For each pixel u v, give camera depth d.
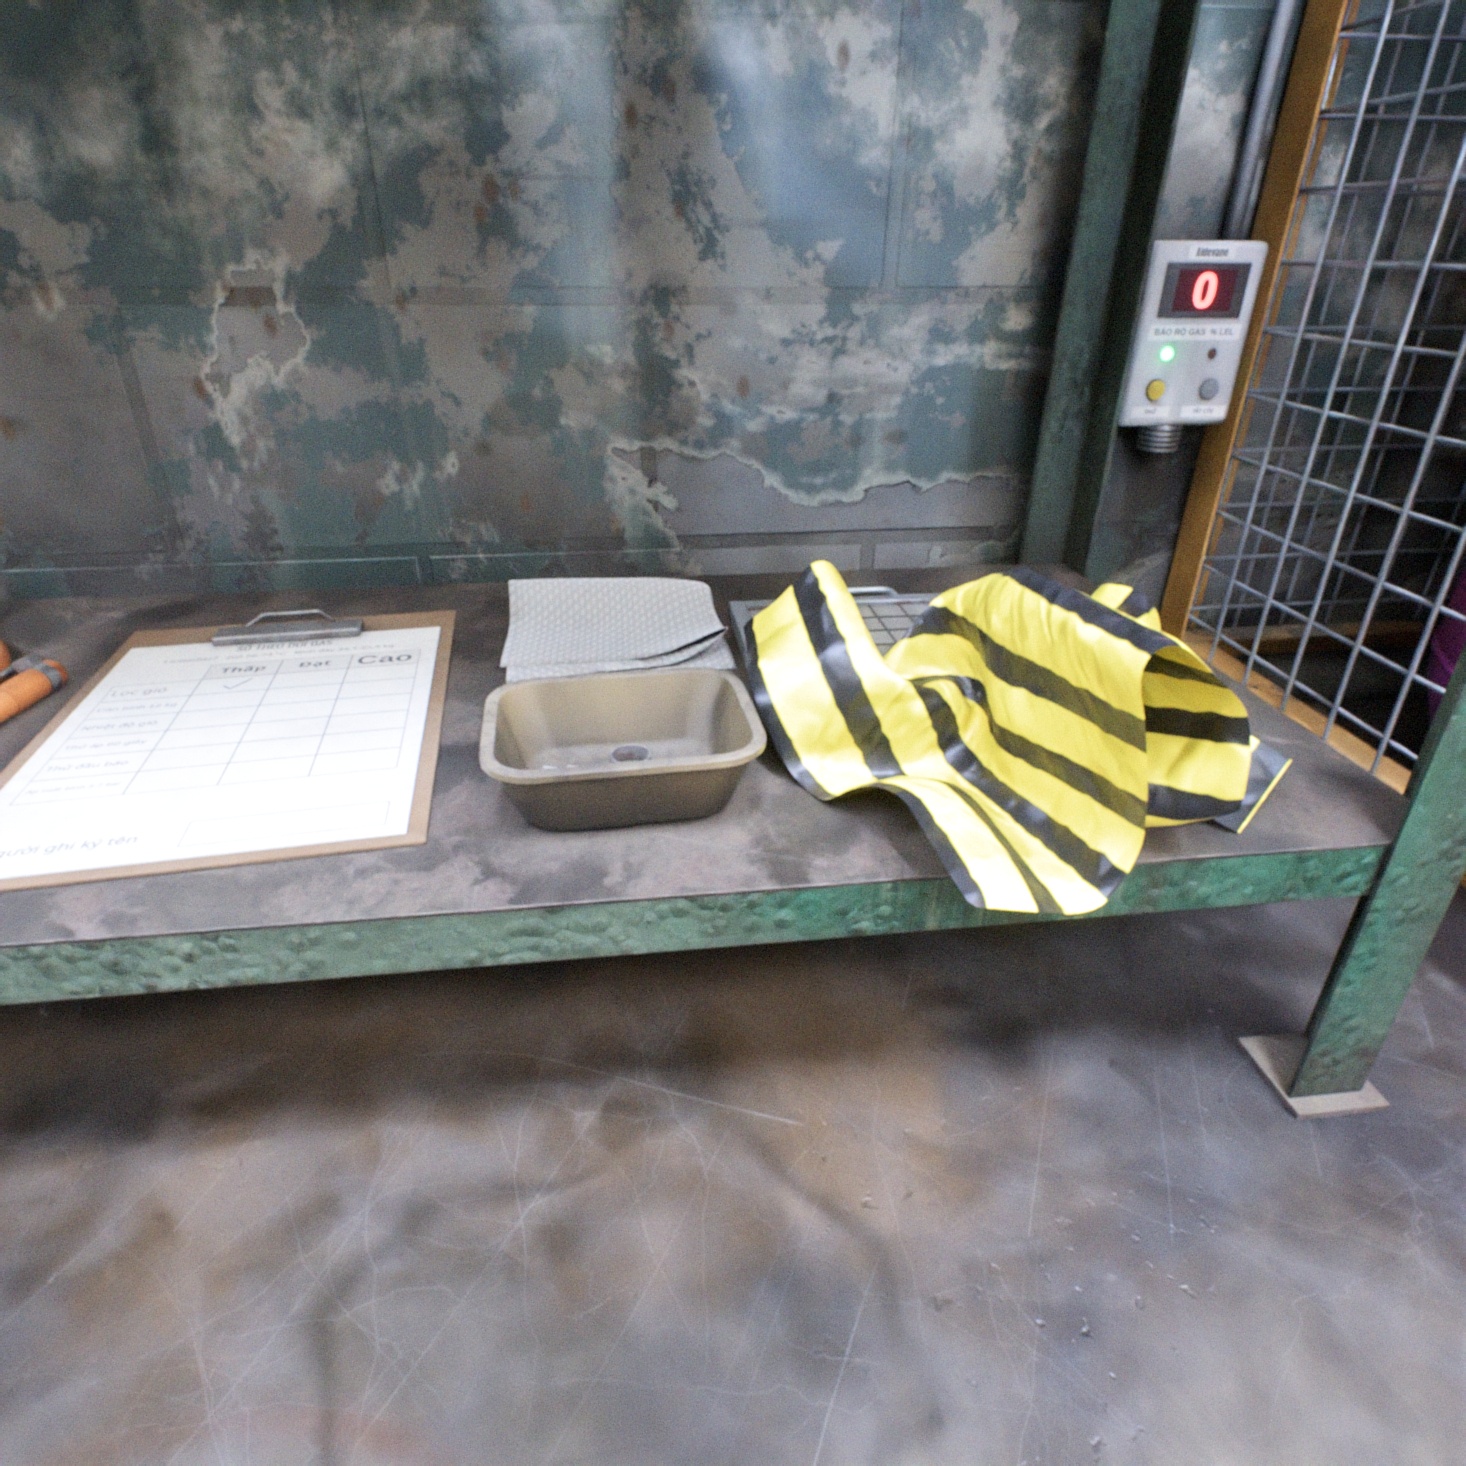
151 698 0.572
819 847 0.440
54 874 0.414
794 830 0.452
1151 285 0.728
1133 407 0.771
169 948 0.387
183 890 0.409
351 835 0.440
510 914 0.401
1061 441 0.785
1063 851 0.430
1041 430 0.779
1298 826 0.457
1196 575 0.841
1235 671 0.819
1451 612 0.595
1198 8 0.616
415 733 0.532
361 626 0.668
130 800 0.467
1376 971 0.482
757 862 0.429
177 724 0.541
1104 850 0.412
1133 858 0.398
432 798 0.475
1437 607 0.602
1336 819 0.463
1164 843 0.444
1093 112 0.673
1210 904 0.450
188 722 0.543
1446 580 0.594
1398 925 0.467
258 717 0.549
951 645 0.506
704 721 0.515
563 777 0.413
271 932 0.390
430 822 0.457
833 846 0.440
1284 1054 0.552
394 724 0.542
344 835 0.440
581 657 0.628
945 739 0.495
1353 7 0.678
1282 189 0.711
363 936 0.397
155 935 0.384
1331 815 0.466
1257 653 0.928
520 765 0.483
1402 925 0.468
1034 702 0.428
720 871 0.422
